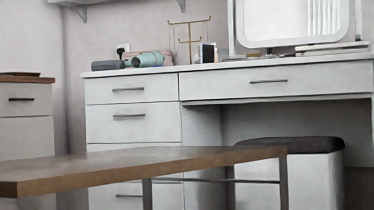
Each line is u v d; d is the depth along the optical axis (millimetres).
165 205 3086
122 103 3201
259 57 3143
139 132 3141
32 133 3100
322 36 3064
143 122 3131
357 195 3178
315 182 2810
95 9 3808
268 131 3326
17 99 2965
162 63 3292
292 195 2849
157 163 1851
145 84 3124
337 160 2948
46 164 1946
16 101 3015
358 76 2695
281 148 2413
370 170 3150
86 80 3267
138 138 3144
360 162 3131
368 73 2678
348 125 3153
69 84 3893
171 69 3043
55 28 3844
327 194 2795
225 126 3426
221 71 2955
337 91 2733
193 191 3136
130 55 3504
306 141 2832
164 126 3083
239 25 3247
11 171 1741
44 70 3748
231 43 3277
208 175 3277
